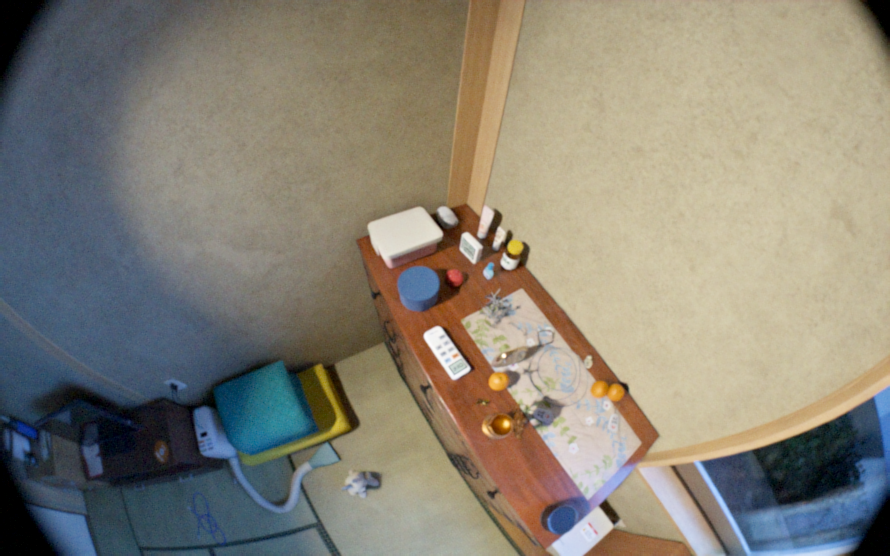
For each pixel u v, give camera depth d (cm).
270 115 48.2
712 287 38.5
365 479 106.8
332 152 65.1
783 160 19.4
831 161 11.1
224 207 56.2
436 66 60.7
